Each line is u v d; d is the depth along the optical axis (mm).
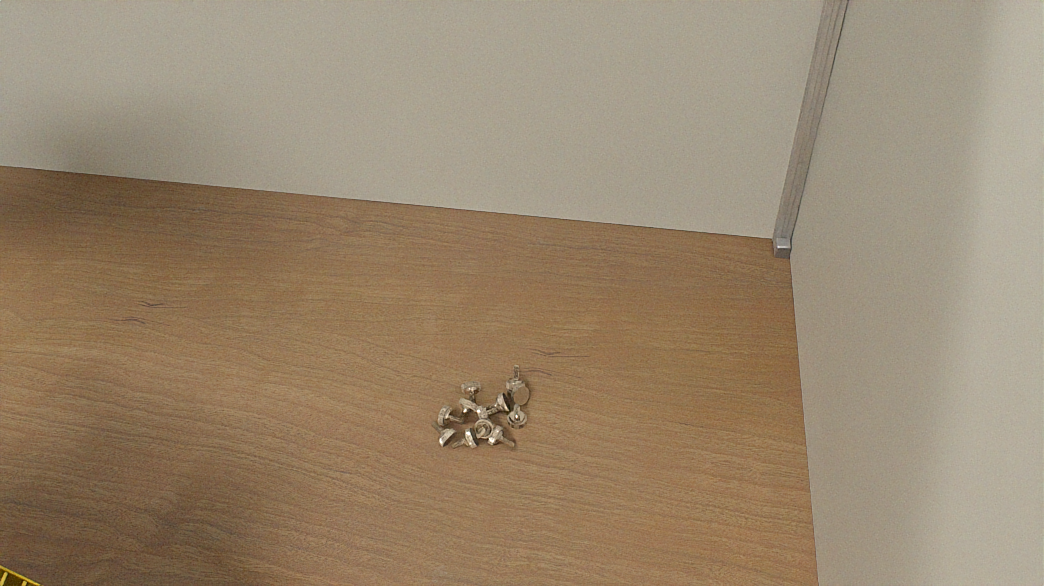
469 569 685
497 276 988
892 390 526
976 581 368
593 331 908
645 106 952
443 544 704
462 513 728
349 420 815
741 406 818
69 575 689
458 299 956
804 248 908
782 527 710
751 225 1027
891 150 592
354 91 1016
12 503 747
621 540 703
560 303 946
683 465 763
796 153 931
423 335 909
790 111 921
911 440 478
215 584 679
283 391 848
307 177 1118
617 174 1018
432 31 944
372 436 799
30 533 722
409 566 688
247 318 938
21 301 971
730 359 870
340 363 878
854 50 759
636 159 999
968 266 420
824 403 720
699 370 858
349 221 1085
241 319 937
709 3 862
